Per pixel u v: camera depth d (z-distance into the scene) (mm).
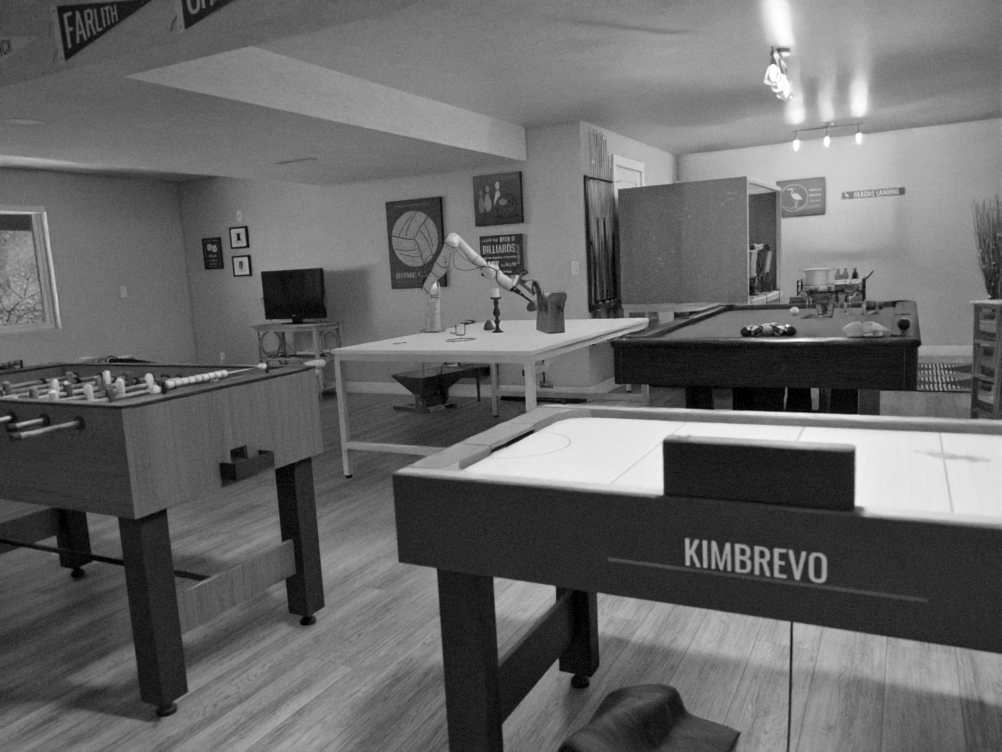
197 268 8697
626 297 6929
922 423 1786
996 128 7686
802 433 1840
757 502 1273
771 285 7828
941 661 2273
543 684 2269
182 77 3535
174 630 2198
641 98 5727
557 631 2083
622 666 2344
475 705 1653
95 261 7782
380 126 4861
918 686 2152
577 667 2217
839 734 1960
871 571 1203
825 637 2450
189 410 2199
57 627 2831
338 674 2389
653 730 1920
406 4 2575
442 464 1640
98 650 2634
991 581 1130
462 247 5096
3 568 3465
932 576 1165
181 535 3781
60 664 2551
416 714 2152
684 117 6624
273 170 6417
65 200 7494
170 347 8593
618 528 1385
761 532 1271
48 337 7370
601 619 2657
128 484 2042
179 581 3202
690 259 6605
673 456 1324
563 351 4313
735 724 2026
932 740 1917
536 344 4222
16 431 2234
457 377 6677
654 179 8361
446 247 5036
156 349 8433
